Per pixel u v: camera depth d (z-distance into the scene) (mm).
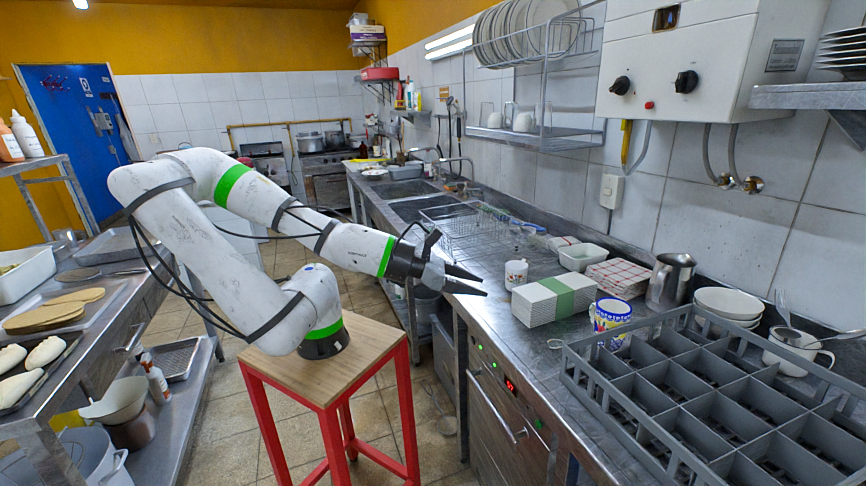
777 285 885
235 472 1586
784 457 599
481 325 1027
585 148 1390
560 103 1474
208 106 4662
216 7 4361
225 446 1710
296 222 912
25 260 1460
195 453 1683
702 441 627
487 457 1304
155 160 785
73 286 1367
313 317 908
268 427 1174
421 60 2833
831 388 767
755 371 796
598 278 1188
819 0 702
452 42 2207
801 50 726
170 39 4312
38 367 923
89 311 1183
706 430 616
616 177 1236
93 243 1674
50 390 856
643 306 1083
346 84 5146
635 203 1223
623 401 645
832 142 750
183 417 1627
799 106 574
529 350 923
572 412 739
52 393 847
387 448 1660
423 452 1632
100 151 5323
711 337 937
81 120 4994
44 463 843
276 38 4676
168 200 743
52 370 909
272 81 4817
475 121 2181
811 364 700
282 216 907
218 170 880
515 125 1395
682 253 1062
